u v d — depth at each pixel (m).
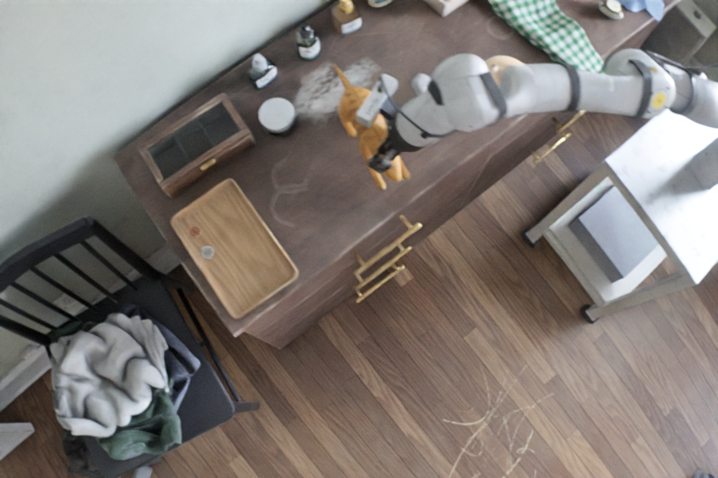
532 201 2.114
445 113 0.884
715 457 1.907
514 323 2.024
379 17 1.307
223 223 1.202
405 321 2.025
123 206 1.496
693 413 1.948
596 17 1.318
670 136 1.339
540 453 1.930
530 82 0.813
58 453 1.914
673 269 2.064
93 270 1.669
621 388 1.974
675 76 0.925
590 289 1.842
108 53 0.983
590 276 1.836
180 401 1.489
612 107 0.856
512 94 0.814
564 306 2.036
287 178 1.226
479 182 1.722
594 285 1.830
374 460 1.929
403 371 1.991
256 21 1.219
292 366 1.993
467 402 1.969
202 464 1.920
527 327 2.021
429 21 1.306
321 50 1.288
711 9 1.763
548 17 1.303
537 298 2.042
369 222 1.207
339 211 1.212
